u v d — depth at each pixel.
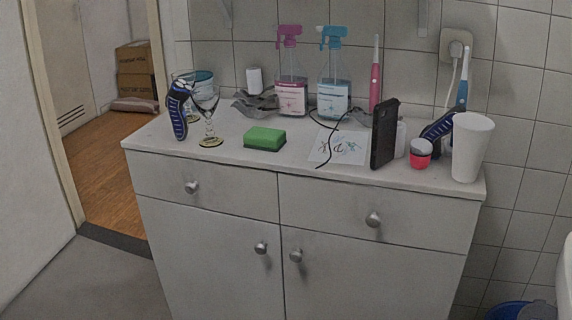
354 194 0.866
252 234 1.026
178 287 1.262
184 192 1.041
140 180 1.083
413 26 0.994
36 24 1.616
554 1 0.818
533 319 1.163
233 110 1.196
